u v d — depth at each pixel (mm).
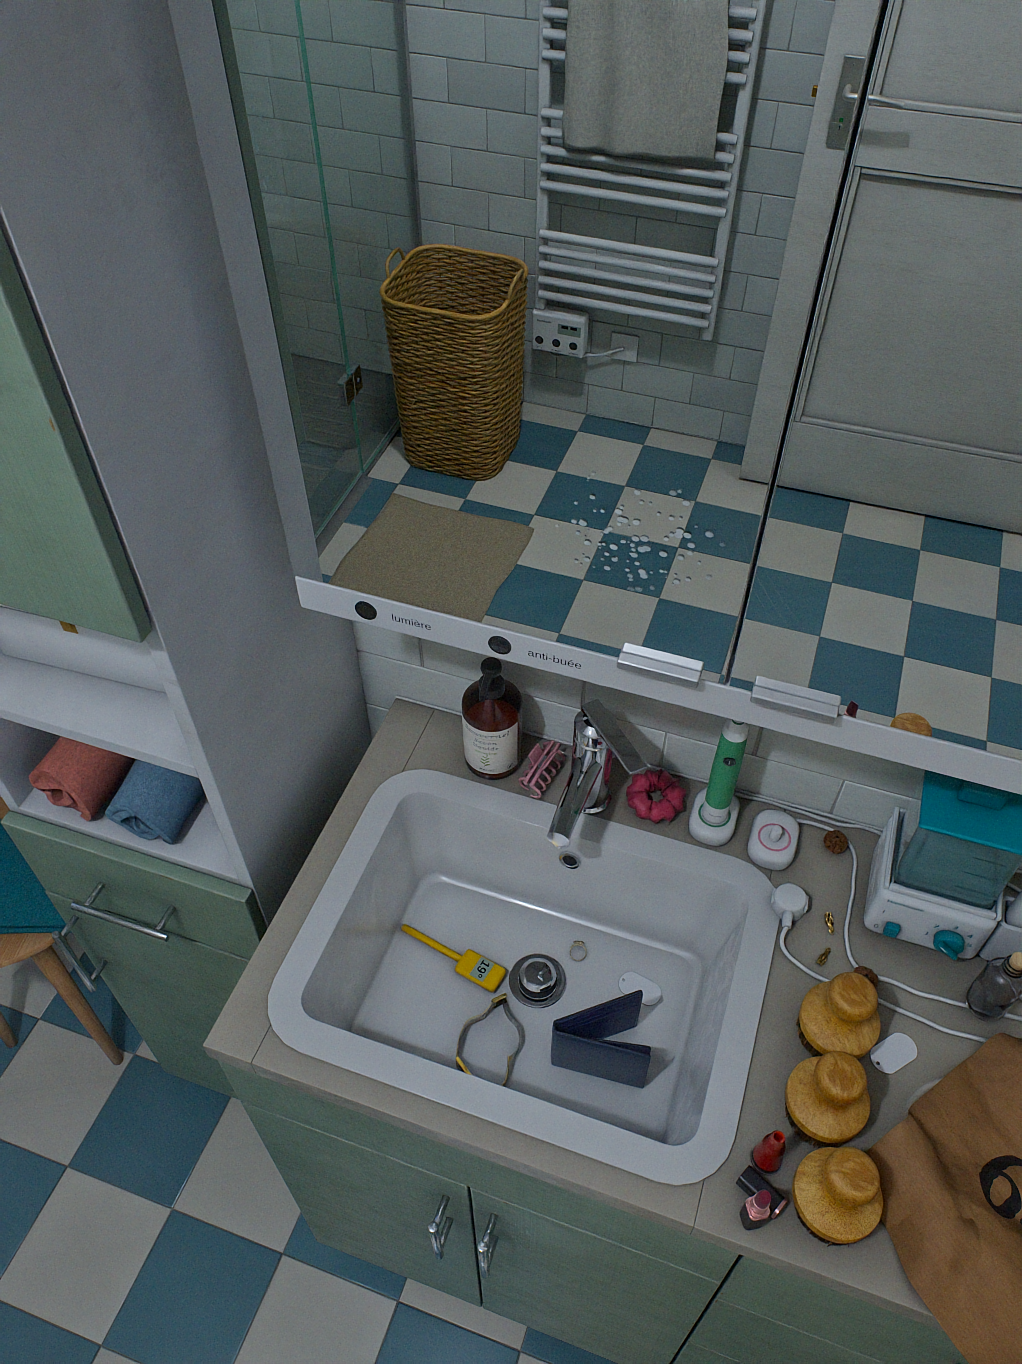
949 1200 914
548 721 1277
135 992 1551
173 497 842
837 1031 1004
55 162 637
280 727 1145
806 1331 1078
